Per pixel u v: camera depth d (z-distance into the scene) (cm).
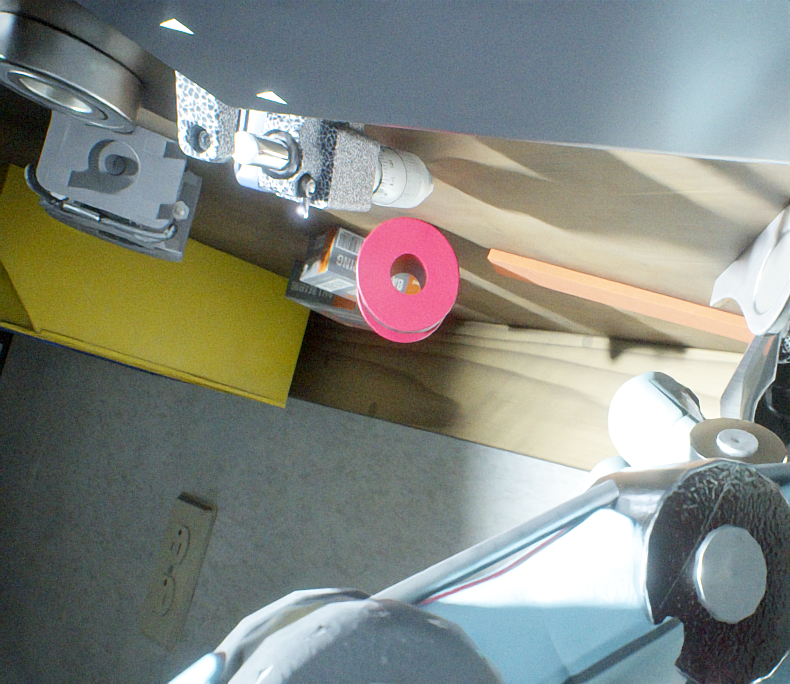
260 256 61.3
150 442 90.4
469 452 61.9
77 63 31.4
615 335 52.2
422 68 11.6
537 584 7.8
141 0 12.3
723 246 32.0
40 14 30.4
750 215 28.5
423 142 30.8
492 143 29.0
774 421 31.1
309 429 74.3
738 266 32.0
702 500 8.2
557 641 7.7
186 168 40.5
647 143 11.7
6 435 112.3
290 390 73.0
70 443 101.2
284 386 67.5
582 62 10.2
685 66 9.6
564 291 43.0
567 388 54.2
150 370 71.1
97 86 31.8
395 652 6.6
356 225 44.9
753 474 8.5
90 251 58.6
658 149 11.8
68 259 57.9
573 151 27.6
